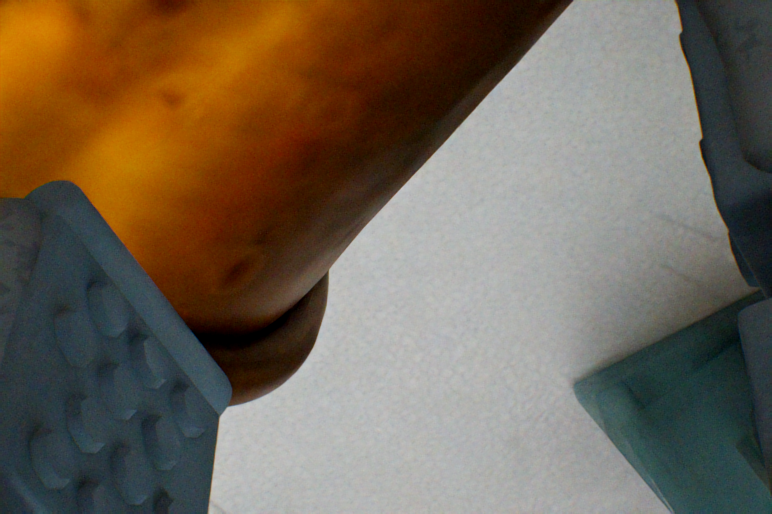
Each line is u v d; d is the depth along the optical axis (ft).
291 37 0.584
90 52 0.564
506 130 1.111
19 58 0.559
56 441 0.363
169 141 0.588
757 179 0.315
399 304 1.182
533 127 1.112
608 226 1.170
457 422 1.256
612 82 1.101
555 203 1.151
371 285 1.169
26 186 0.577
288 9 0.578
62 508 0.362
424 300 1.184
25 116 0.567
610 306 1.213
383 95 0.619
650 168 1.146
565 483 1.311
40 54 0.560
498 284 1.185
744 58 0.331
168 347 0.416
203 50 0.575
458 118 0.683
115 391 0.387
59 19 0.558
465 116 0.693
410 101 0.631
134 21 0.564
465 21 0.618
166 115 0.582
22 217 0.395
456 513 1.312
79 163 0.580
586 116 1.114
